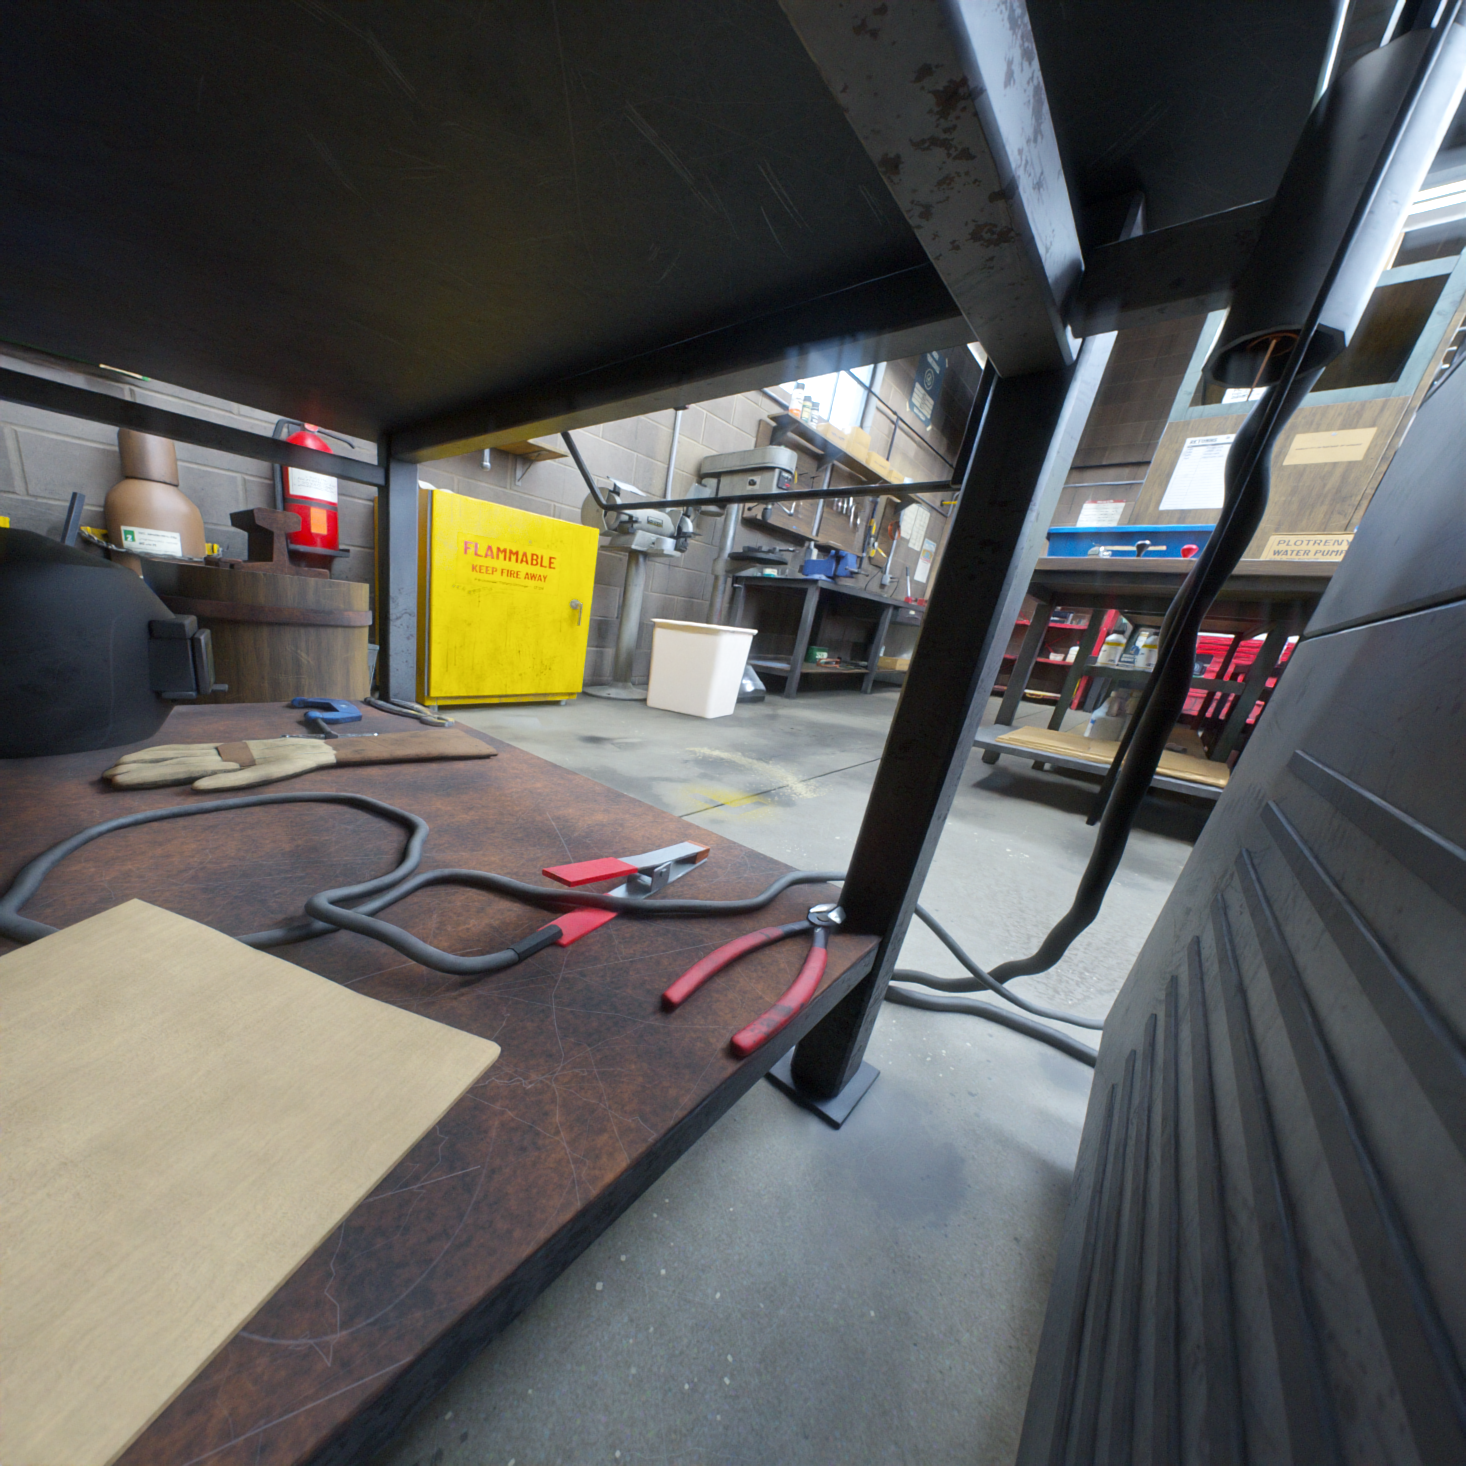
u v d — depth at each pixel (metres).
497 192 0.331
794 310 0.409
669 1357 0.300
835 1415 0.285
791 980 0.351
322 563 1.784
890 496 4.425
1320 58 0.212
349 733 0.797
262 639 1.048
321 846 0.455
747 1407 0.284
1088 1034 0.599
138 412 0.693
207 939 0.309
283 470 1.577
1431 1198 0.083
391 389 0.689
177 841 0.437
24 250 0.459
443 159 0.311
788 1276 0.344
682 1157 0.412
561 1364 0.292
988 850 1.119
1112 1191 0.230
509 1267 0.184
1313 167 0.204
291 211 0.371
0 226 0.428
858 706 3.194
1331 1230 0.100
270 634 1.051
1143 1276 0.170
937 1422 0.287
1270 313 0.206
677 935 0.387
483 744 0.766
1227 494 0.287
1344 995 0.130
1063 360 0.294
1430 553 0.204
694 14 0.221
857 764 1.746
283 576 1.034
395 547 0.952
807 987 0.333
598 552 2.551
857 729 2.398
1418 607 0.202
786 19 0.219
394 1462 0.253
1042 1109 0.493
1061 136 0.255
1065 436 0.316
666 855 0.462
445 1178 0.210
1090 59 0.221
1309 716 0.266
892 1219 0.385
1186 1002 0.256
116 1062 0.236
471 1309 0.173
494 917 0.383
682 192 0.315
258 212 0.376
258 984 0.288
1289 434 1.473
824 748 1.926
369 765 0.669
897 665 4.480
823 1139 0.439
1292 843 0.204
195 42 0.258
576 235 0.362
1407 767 0.149
